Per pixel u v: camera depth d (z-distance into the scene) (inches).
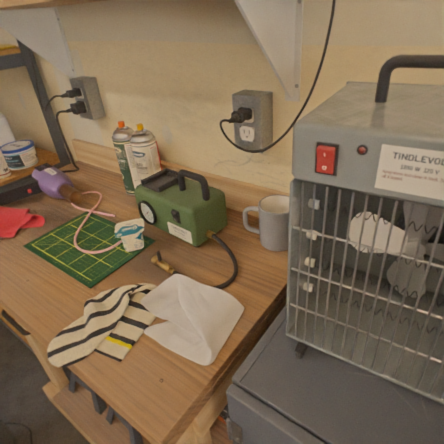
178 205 28.65
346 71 23.27
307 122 12.36
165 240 31.32
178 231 29.93
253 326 22.57
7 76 52.72
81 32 37.58
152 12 30.59
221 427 45.89
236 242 30.35
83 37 37.77
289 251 15.61
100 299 24.91
